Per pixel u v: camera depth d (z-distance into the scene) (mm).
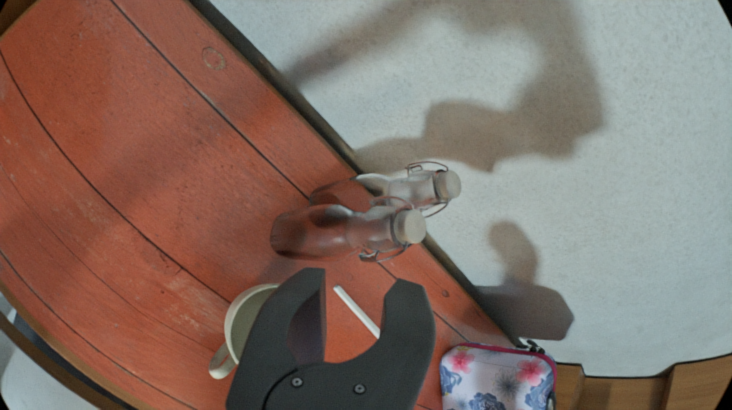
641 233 309
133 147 273
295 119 407
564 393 717
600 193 309
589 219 349
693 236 249
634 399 603
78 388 228
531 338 748
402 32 287
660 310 386
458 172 411
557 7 191
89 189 238
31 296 173
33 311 171
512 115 303
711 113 146
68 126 221
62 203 215
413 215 230
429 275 540
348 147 478
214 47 340
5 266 153
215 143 336
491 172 381
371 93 373
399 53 310
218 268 323
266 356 115
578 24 191
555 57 228
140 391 237
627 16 156
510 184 380
